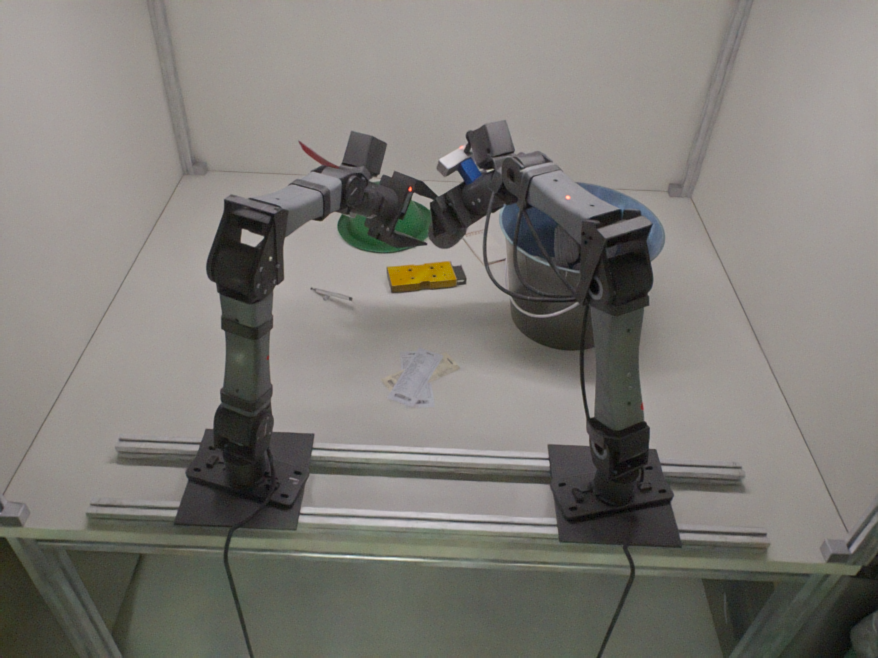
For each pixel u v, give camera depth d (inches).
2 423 46.06
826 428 49.50
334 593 66.51
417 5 66.33
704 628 65.21
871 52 46.28
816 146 52.44
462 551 44.99
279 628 63.87
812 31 53.73
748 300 62.42
